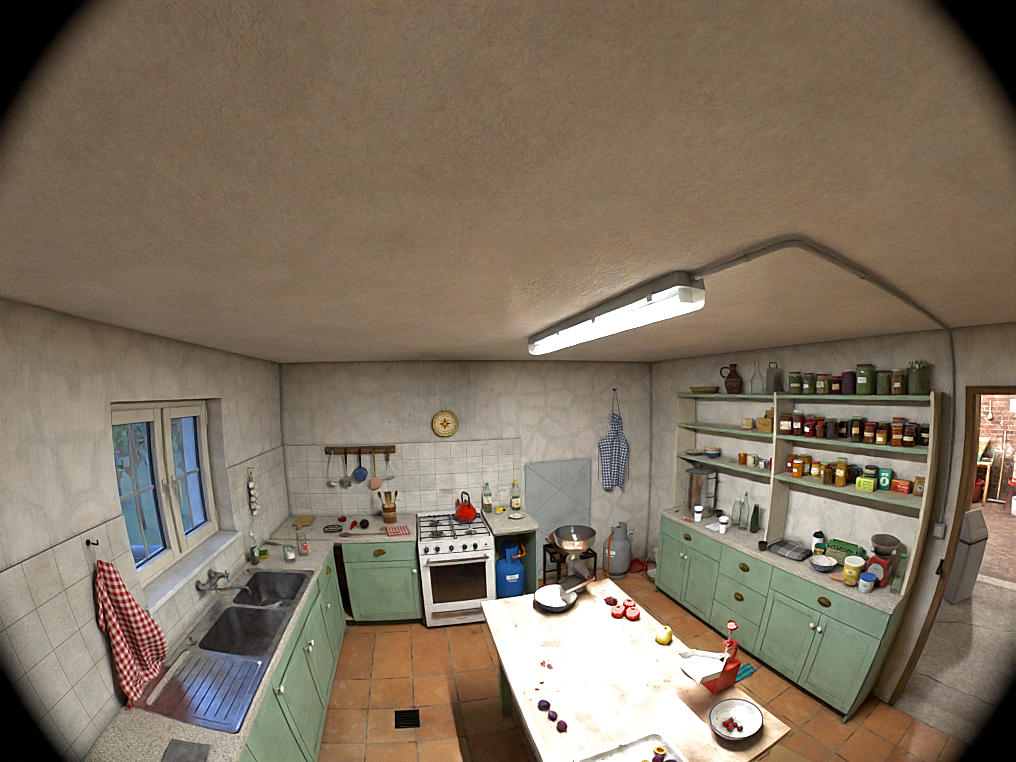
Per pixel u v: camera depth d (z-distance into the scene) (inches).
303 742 41.79
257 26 5.75
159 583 41.83
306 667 56.65
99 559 26.75
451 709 68.90
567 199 19.65
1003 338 26.73
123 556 32.16
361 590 100.83
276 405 110.19
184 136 9.21
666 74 9.28
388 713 65.17
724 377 101.74
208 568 56.71
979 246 11.99
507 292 40.98
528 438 137.96
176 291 27.69
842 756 30.55
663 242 25.37
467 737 59.83
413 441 126.95
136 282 22.57
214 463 71.54
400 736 58.17
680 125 12.06
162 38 4.34
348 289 36.15
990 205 7.61
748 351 100.00
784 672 60.26
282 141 11.83
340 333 63.28
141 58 4.54
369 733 57.54
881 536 51.47
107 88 4.69
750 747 25.71
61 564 19.27
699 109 10.82
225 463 72.52
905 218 13.66
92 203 10.04
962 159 6.40
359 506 121.12
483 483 133.00
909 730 25.30
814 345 76.26
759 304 42.48
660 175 16.29
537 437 138.82
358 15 6.57
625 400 149.08
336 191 16.99
